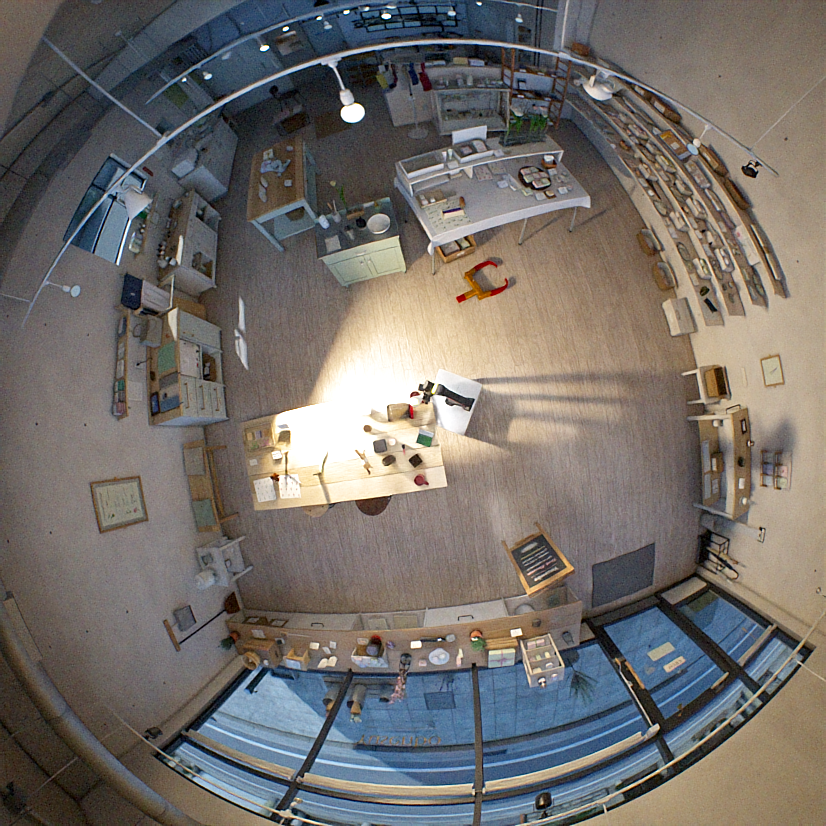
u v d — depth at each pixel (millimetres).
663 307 2634
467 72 2047
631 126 1524
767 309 1081
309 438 2533
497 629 2541
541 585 2139
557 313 2901
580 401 2865
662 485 2681
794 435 939
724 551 2100
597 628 2545
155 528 2489
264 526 3413
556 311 2903
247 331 3471
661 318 2676
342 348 3266
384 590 3176
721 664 856
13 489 859
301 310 3353
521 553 2645
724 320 1880
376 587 3191
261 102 3699
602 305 2812
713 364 2265
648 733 761
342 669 2790
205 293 3611
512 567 2960
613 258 2770
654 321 2696
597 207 2777
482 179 2309
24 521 921
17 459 966
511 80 1919
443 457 3089
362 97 3303
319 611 3302
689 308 2449
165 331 2708
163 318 2722
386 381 3186
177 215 2826
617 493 2783
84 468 1772
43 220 714
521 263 2959
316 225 2511
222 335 3537
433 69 2026
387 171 3209
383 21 1692
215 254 3460
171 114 1964
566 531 2873
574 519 2862
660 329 2683
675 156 1188
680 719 658
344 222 2466
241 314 3493
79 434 1761
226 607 3102
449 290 3086
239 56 1782
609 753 824
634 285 2732
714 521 2375
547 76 1640
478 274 3036
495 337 3010
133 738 766
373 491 2443
